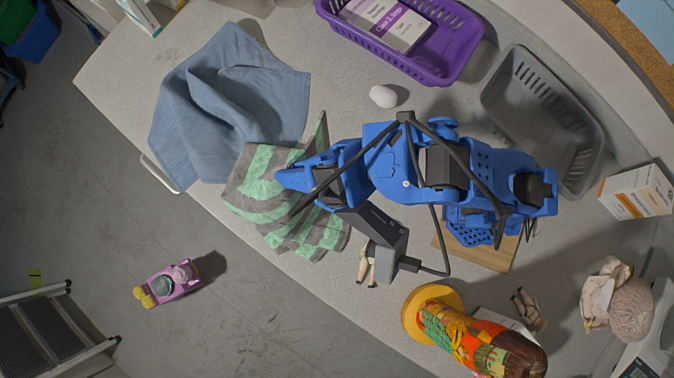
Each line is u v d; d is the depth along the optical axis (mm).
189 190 567
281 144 565
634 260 546
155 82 597
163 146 577
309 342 1401
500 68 559
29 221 1464
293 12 618
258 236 556
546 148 579
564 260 549
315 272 548
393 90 593
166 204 1485
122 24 621
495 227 373
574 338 525
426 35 610
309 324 1413
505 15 525
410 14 584
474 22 546
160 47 609
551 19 464
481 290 543
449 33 607
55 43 1635
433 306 469
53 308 1163
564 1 396
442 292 516
